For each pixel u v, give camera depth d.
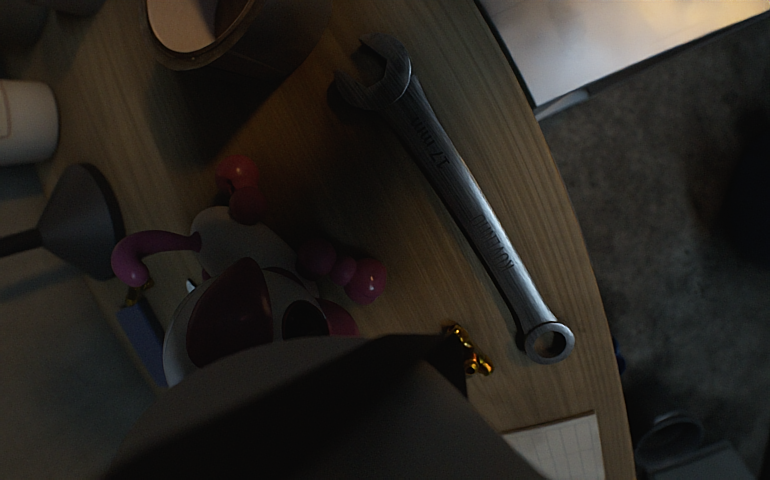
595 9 0.197
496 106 0.138
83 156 0.216
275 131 0.167
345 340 0.057
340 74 0.142
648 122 0.783
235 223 0.149
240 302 0.091
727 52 0.632
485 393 0.192
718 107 0.698
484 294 0.170
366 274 0.158
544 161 0.141
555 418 0.186
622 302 0.981
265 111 0.165
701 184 0.790
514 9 0.214
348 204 0.172
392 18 0.134
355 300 0.163
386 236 0.173
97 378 0.257
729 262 0.831
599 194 0.895
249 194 0.145
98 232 0.209
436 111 0.145
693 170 0.785
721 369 0.948
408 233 0.169
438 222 0.163
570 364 0.171
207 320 0.086
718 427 1.025
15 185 0.226
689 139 0.760
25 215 0.232
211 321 0.086
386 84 0.139
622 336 1.019
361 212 0.172
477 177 0.151
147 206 0.211
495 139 0.143
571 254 0.152
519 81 0.244
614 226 0.913
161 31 0.117
